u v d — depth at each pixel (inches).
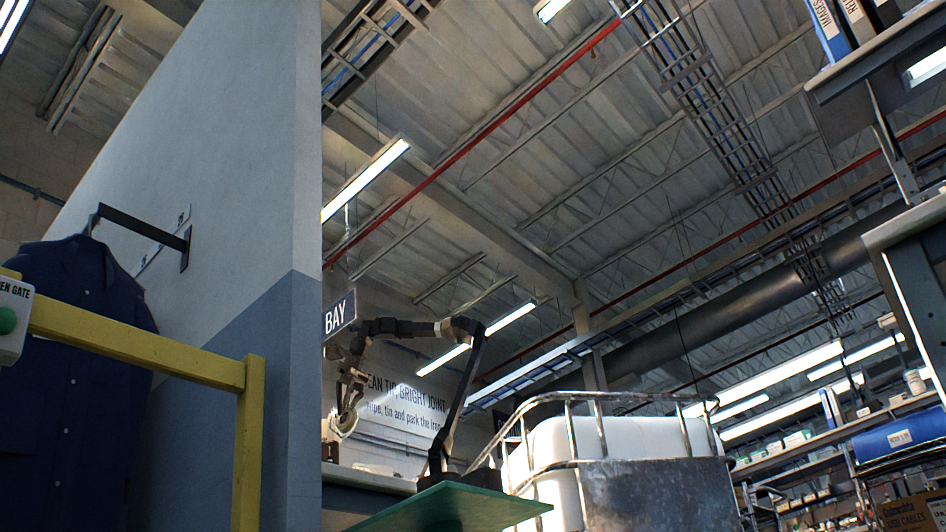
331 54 148.43
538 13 170.64
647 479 99.27
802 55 254.76
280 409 61.65
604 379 298.95
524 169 284.50
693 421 110.68
